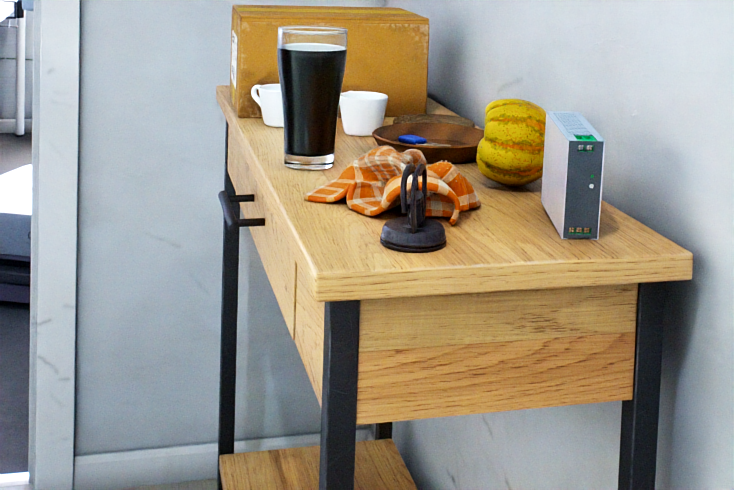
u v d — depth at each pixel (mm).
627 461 919
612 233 943
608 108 1090
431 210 968
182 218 1972
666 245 912
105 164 1927
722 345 876
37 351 1904
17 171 3224
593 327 896
